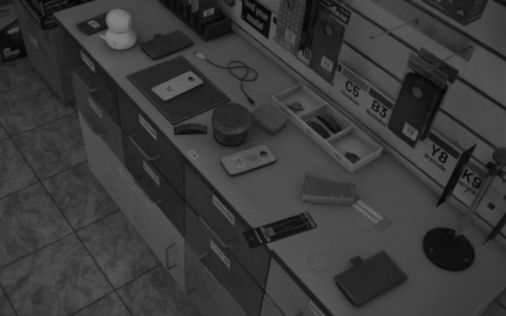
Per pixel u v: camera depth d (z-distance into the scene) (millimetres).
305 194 1369
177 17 1901
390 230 1340
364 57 1450
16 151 2581
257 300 1519
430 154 1393
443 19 1223
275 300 1423
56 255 2215
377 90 1448
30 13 2563
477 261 1296
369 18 1394
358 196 1406
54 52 2579
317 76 1621
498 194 1208
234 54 1782
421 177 1462
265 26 1722
